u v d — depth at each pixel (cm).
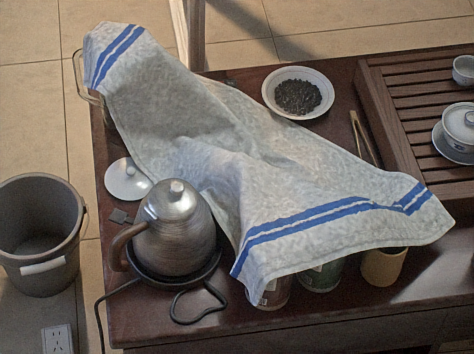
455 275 136.4
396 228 128.4
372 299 134.0
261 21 240.6
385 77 157.4
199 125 152.2
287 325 133.2
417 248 139.9
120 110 144.8
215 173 135.8
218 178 135.3
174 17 210.6
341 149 152.6
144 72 139.9
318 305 133.5
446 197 138.6
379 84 156.3
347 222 125.0
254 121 156.3
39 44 236.6
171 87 144.9
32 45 236.4
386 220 127.2
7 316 182.1
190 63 177.4
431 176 142.3
